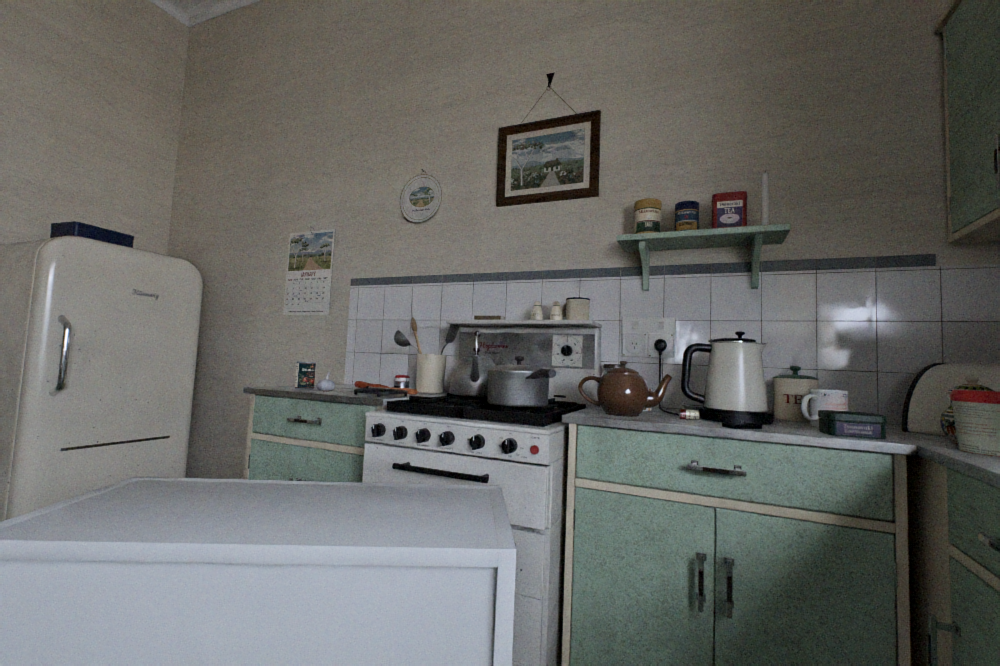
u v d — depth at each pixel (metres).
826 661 0.975
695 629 1.076
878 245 1.417
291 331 2.351
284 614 0.666
